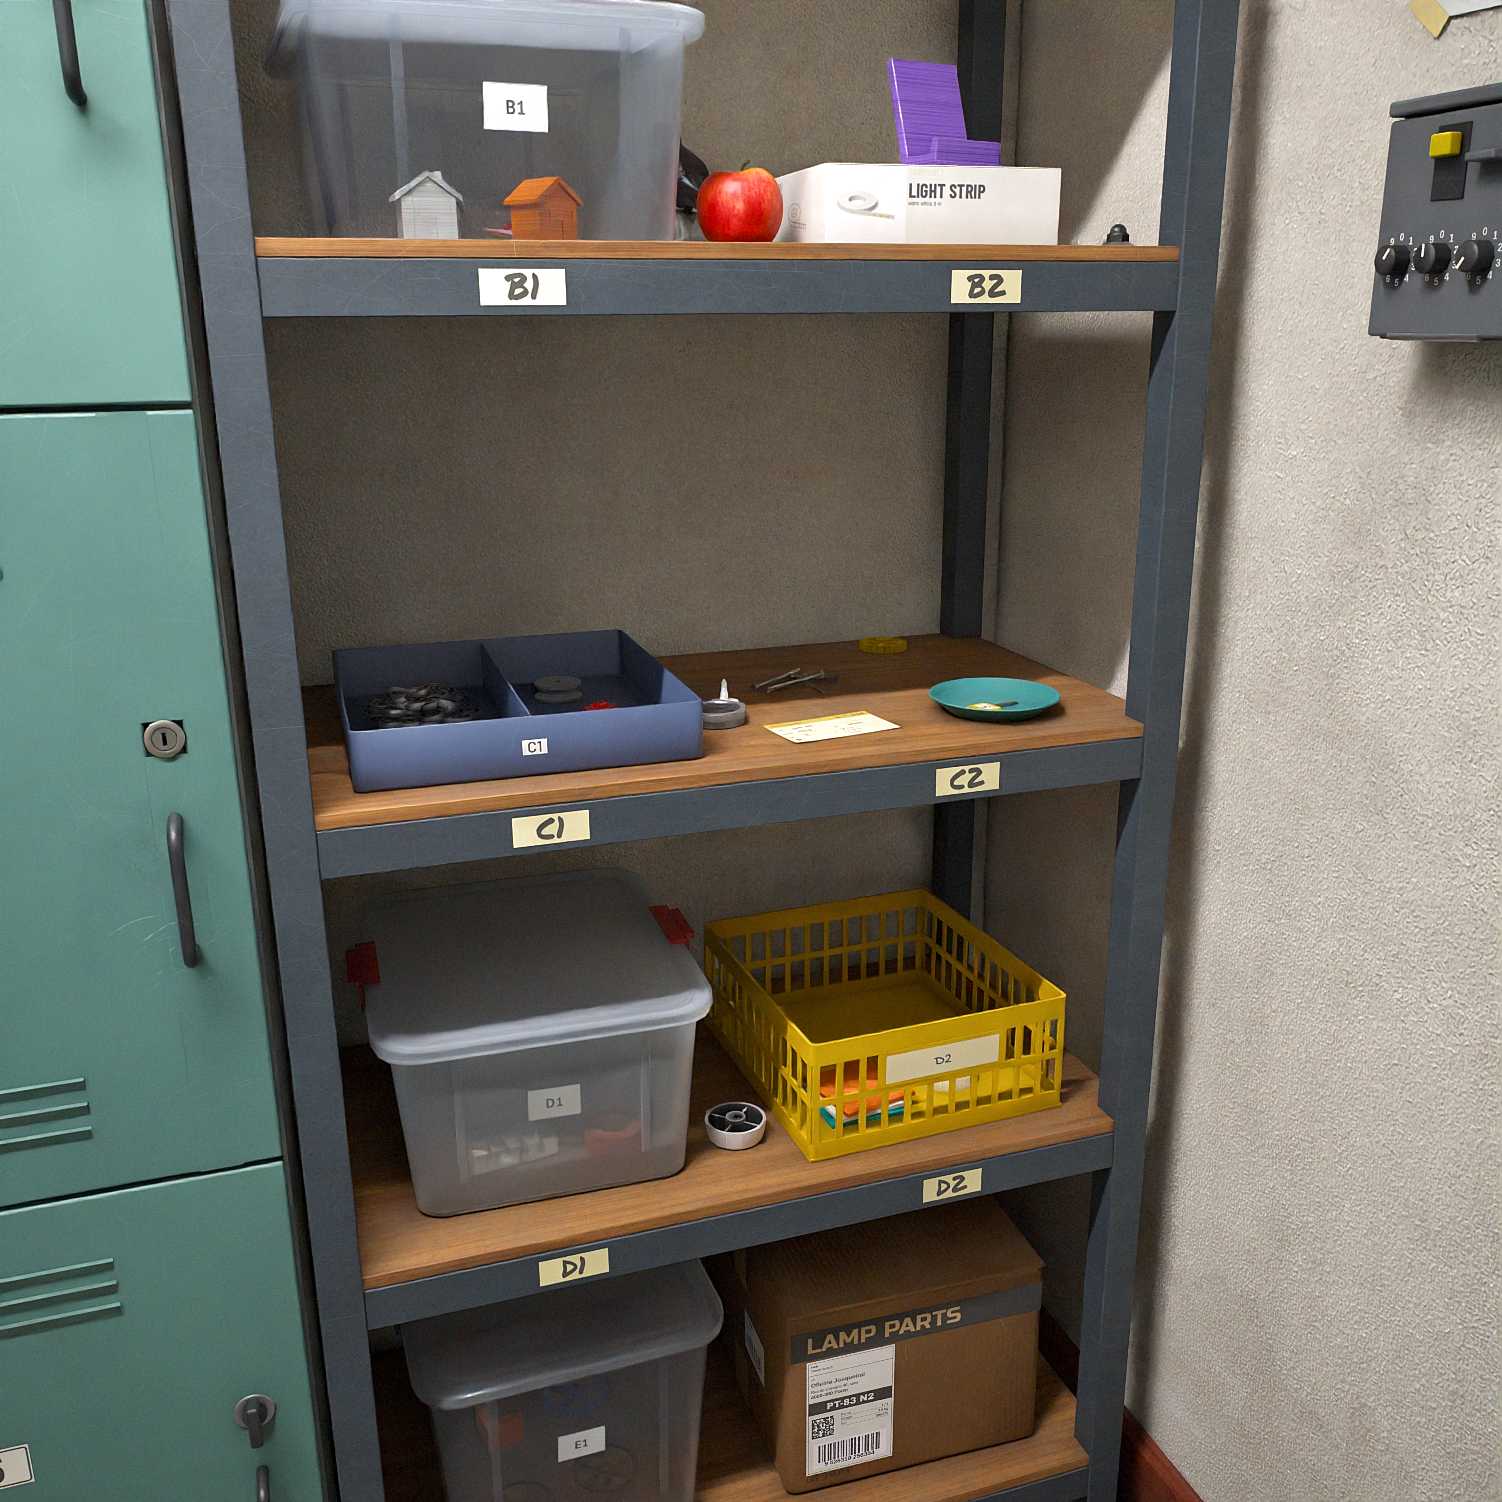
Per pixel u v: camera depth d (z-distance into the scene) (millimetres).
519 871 1596
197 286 1311
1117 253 1147
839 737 1247
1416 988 1126
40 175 890
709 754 1202
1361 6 1075
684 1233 1269
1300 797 1231
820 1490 1477
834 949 1633
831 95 1473
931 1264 1478
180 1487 1173
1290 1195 1300
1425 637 1080
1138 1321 1571
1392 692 1117
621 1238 1248
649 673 1340
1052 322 1526
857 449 1589
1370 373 1105
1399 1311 1181
